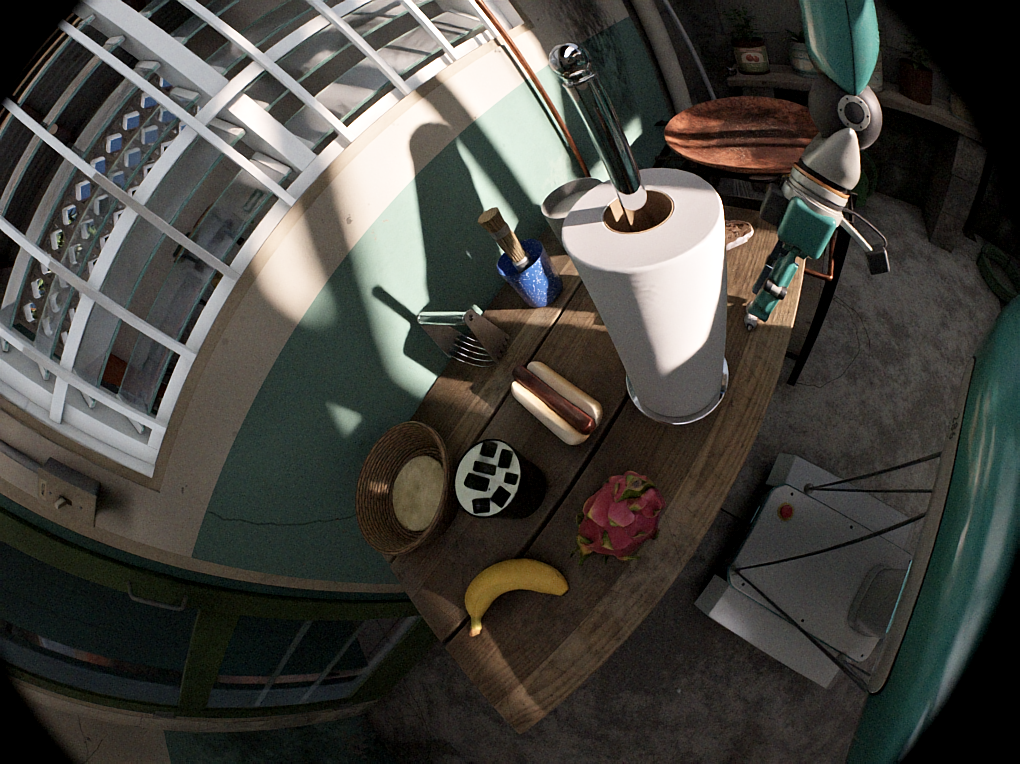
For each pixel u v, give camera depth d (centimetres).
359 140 35.8
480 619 33.7
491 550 38.7
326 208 37.3
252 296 35.6
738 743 36.0
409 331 53.8
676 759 43.3
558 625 29.4
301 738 71.7
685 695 56.0
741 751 33.5
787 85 52.0
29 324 70.7
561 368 45.3
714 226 13.5
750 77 62.7
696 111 55.8
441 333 53.7
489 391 51.3
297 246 37.1
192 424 34.9
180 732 36.3
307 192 35.0
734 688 48.6
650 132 74.1
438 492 46.1
